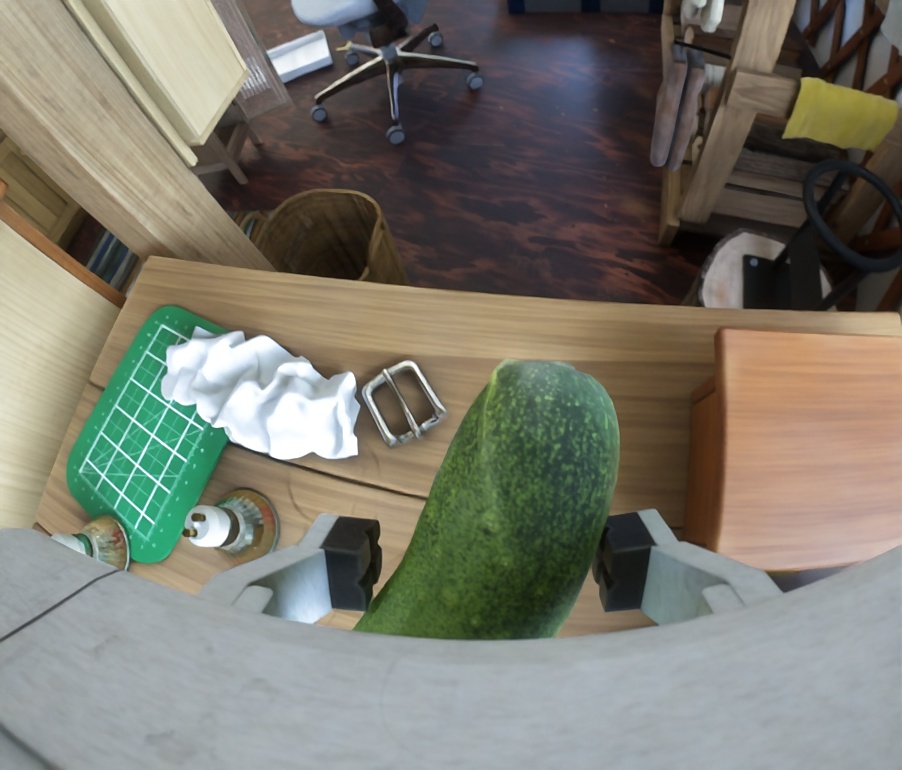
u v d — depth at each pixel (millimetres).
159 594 52
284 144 1813
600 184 1294
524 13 1977
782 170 801
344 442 230
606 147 1372
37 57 283
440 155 1540
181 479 249
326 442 239
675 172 1117
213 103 460
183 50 408
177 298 348
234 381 279
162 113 418
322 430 243
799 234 594
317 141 1764
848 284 418
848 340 139
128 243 472
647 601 63
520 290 1166
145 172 409
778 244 728
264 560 74
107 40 342
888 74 776
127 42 344
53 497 259
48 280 422
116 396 300
